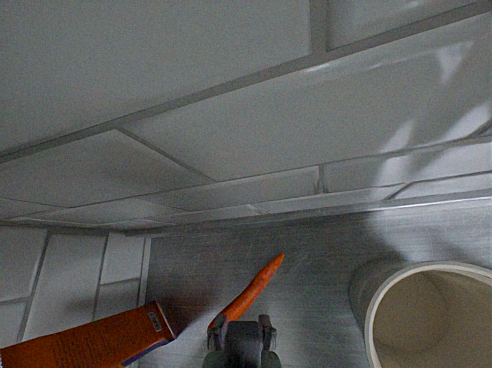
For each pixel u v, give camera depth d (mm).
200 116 71
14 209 176
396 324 245
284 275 308
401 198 231
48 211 195
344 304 274
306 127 81
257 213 268
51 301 247
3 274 213
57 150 88
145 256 388
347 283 280
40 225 252
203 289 342
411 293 249
